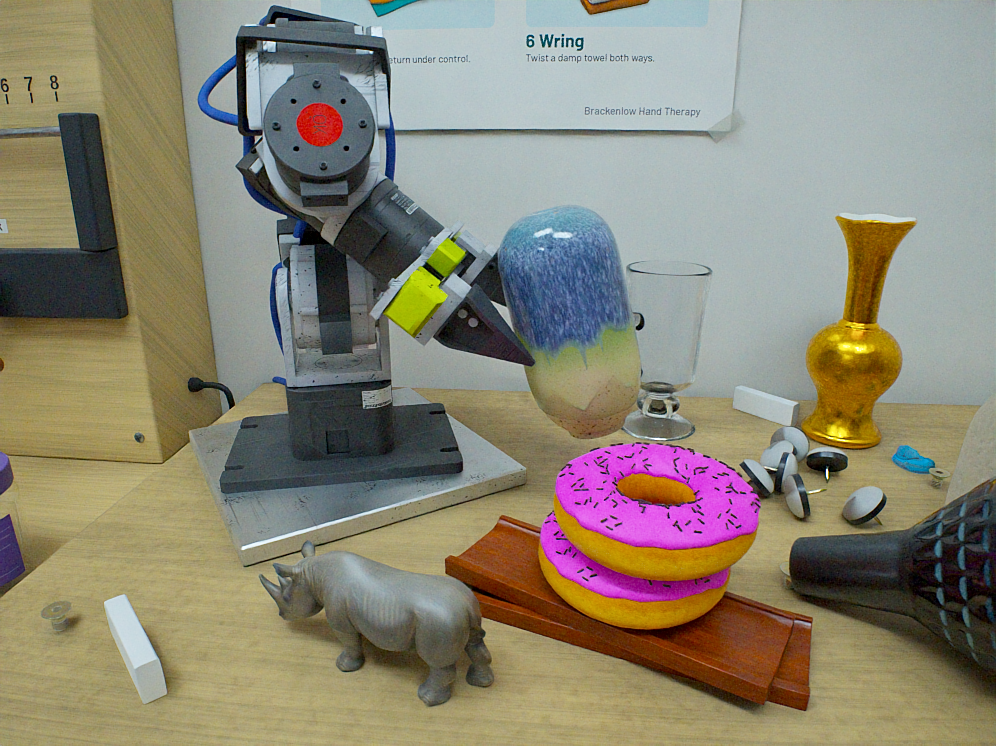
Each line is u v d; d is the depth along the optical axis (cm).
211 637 36.2
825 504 49.9
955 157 63.3
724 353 71.8
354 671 34.0
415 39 64.2
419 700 32.2
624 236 68.8
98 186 56.7
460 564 39.2
